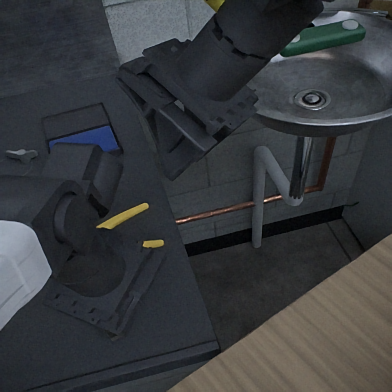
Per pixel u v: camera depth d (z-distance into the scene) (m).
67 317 0.534
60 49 0.783
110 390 0.671
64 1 0.715
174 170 0.417
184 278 0.553
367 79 0.730
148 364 0.483
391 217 1.258
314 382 0.444
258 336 0.479
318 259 1.521
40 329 0.528
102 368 0.491
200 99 0.354
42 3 0.709
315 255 1.532
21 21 0.725
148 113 0.377
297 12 0.291
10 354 0.511
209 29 0.327
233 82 0.346
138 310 0.531
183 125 0.363
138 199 0.643
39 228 0.264
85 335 0.518
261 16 0.297
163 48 0.378
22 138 0.755
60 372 0.492
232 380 0.453
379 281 0.507
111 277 0.406
